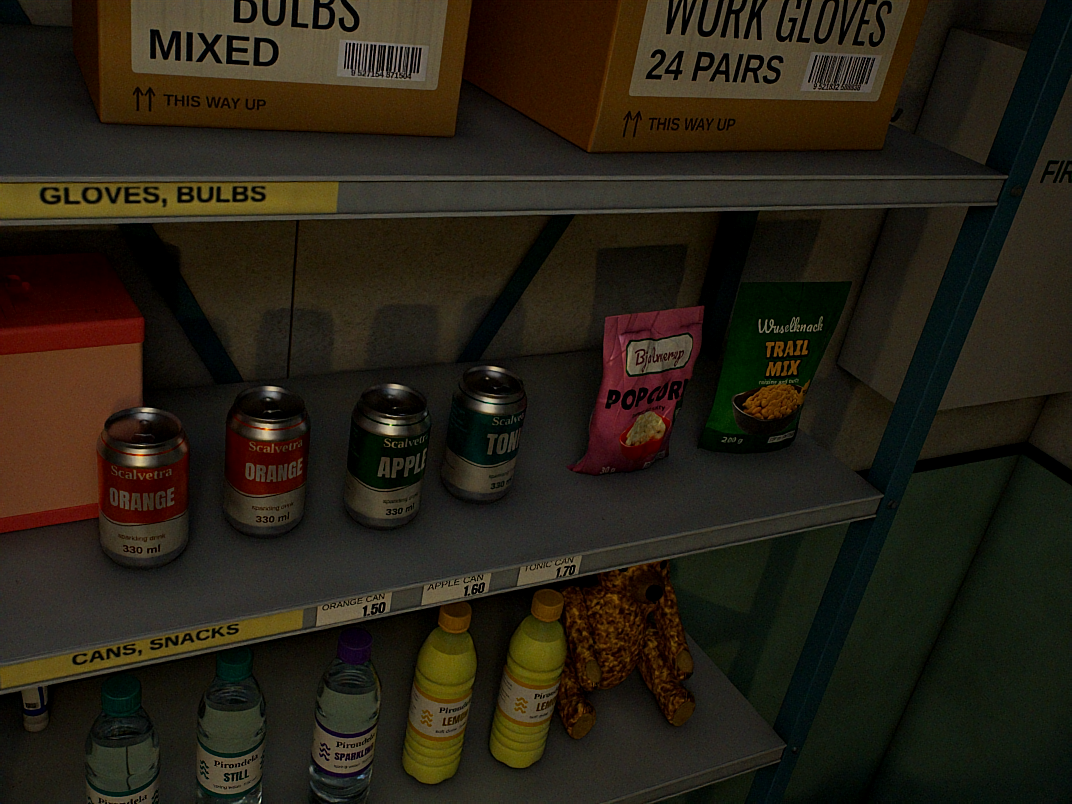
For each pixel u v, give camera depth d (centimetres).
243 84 72.0
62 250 99.2
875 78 93.7
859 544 119.4
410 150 75.8
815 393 159.2
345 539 93.8
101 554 87.0
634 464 109.8
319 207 69.5
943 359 108.0
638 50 79.9
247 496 89.1
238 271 108.1
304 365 117.1
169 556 86.0
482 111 87.9
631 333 103.2
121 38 67.8
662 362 105.5
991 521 201.0
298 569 89.3
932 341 107.9
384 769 119.8
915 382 110.3
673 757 128.3
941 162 98.5
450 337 124.0
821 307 113.0
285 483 89.2
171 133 70.6
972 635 207.5
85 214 63.0
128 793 96.7
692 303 138.7
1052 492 189.5
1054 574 191.0
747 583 175.1
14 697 120.1
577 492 106.0
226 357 111.8
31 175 60.7
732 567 171.0
